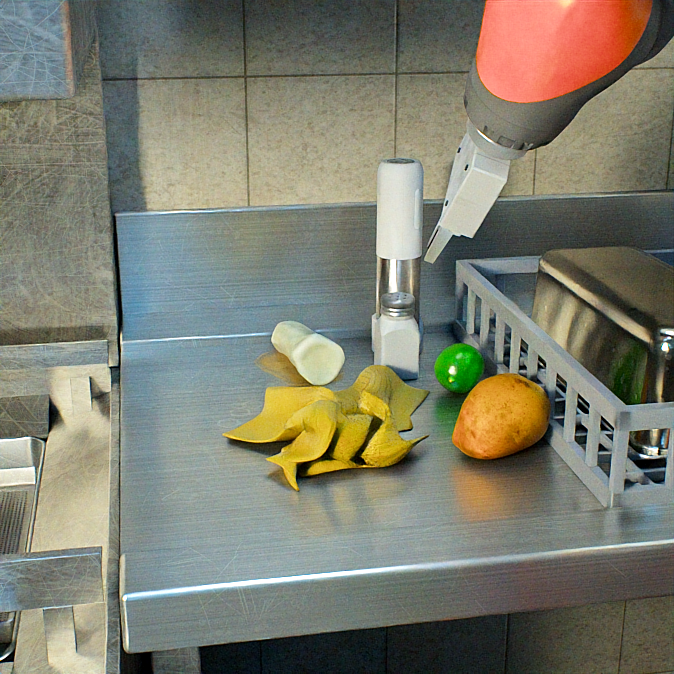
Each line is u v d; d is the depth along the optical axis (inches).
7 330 54.27
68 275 53.93
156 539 36.88
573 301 47.90
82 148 52.11
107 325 55.10
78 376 54.08
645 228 61.99
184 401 48.16
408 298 49.70
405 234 51.29
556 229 61.04
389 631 68.28
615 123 60.25
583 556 35.15
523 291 61.89
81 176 52.52
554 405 44.03
